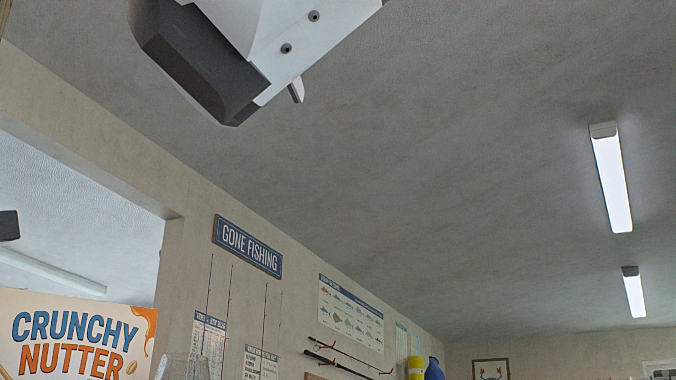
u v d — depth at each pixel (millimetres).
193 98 322
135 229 4067
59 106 2554
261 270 3738
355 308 4874
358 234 4064
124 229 4070
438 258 4439
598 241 4087
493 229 3943
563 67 2456
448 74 2512
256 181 3407
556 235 4010
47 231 4130
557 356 6318
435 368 5531
